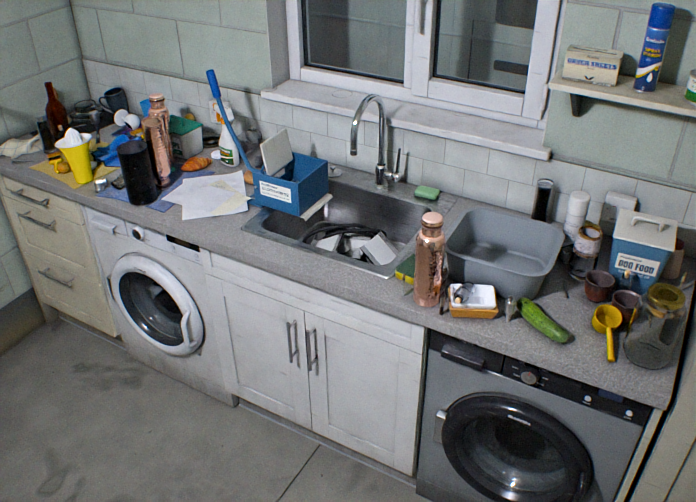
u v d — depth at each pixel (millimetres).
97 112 2700
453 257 1725
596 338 1599
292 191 2022
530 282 1657
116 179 2284
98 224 2346
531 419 1722
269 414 2545
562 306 1702
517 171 2017
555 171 1952
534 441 2200
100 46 2708
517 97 1997
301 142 2407
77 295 2744
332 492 2289
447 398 1913
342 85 2329
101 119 2757
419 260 1635
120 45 2642
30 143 2532
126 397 2668
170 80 2588
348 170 2327
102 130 2669
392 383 1971
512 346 1589
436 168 2165
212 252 2091
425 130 2078
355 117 1929
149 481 2332
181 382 2736
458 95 2095
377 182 2214
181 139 2373
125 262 2363
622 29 1653
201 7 2324
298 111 2338
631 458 1708
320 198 2153
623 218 1720
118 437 2498
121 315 2676
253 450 2444
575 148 1889
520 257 1876
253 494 2286
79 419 2572
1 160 2467
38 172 2376
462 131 2030
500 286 1708
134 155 2042
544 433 1718
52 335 2985
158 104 2270
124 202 2182
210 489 2304
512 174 2032
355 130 1935
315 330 2015
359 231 2091
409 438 2058
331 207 2332
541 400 1726
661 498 1621
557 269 1834
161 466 2386
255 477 2345
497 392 1806
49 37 2628
